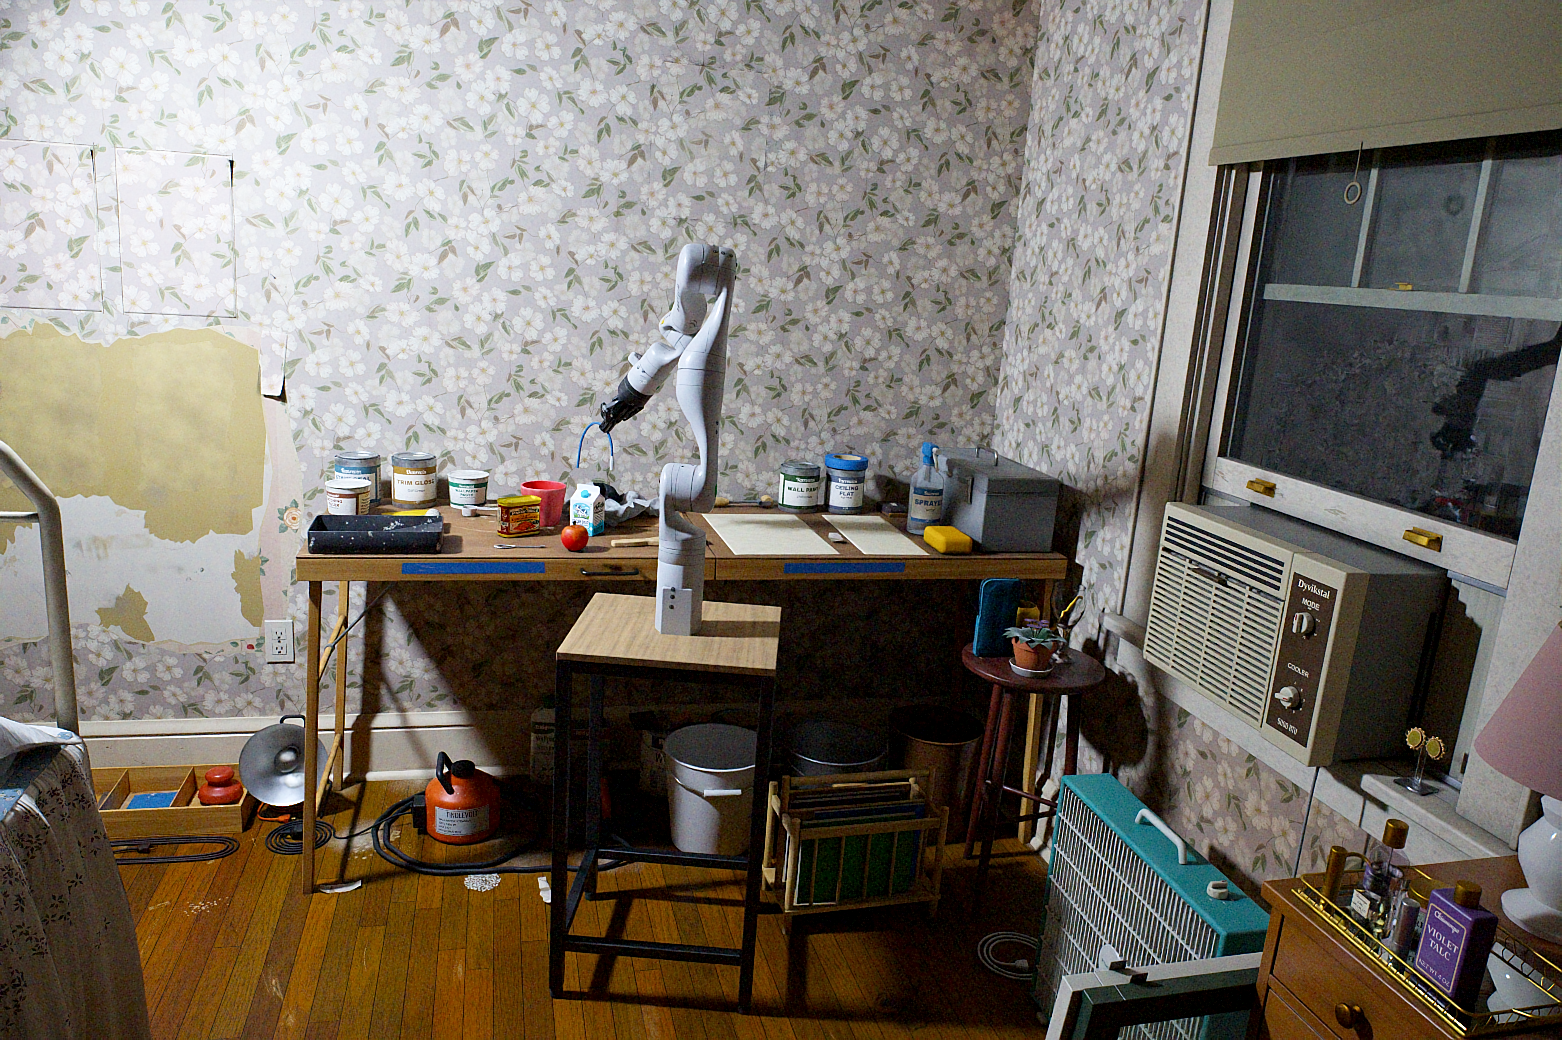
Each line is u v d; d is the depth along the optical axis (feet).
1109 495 8.453
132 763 9.132
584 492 8.307
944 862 8.990
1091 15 8.762
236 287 8.532
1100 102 8.625
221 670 9.198
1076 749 8.290
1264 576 6.016
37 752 5.410
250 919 7.545
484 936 7.572
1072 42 9.054
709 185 9.252
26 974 4.873
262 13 8.128
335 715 9.254
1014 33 9.588
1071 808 6.819
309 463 8.982
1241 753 6.905
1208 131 7.197
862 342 9.919
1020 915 8.300
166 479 8.735
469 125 8.676
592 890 8.069
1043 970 7.131
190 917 7.509
